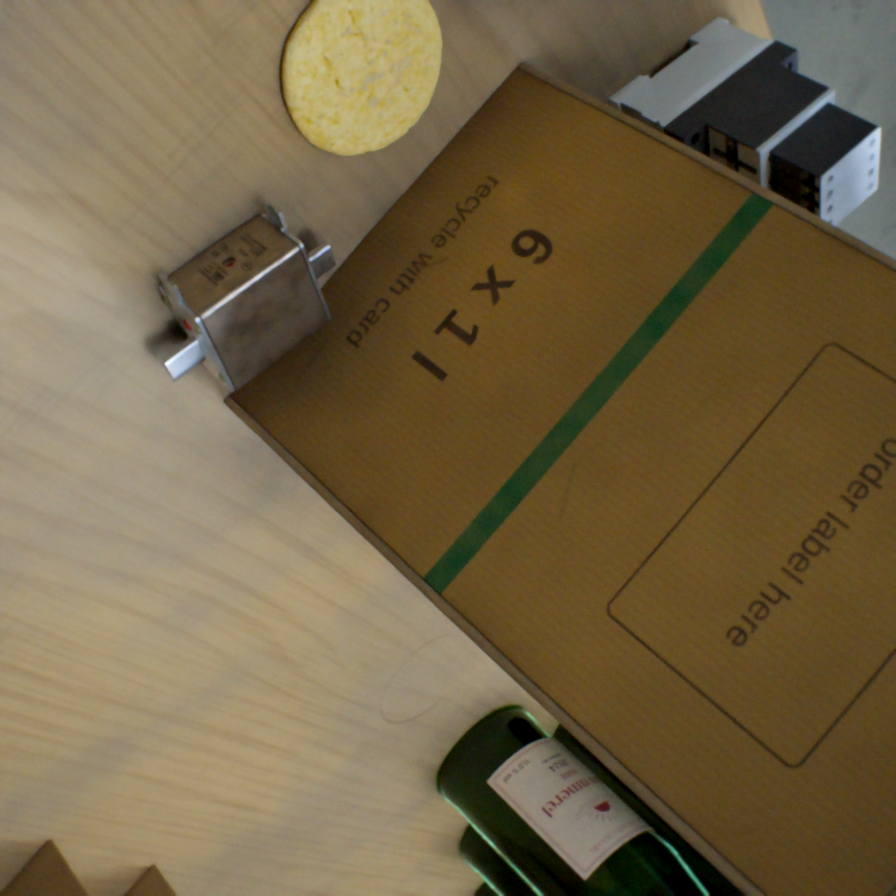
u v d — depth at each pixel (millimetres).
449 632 747
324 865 814
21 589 491
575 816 785
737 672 375
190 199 442
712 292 432
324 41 431
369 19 438
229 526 557
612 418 429
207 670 606
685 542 399
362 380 483
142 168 421
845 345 402
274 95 441
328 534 610
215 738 643
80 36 377
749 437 404
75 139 396
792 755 357
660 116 552
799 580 378
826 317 409
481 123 511
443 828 910
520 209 484
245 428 529
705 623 385
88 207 415
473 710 829
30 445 454
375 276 502
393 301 492
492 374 458
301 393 493
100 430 474
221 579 574
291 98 440
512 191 489
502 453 442
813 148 523
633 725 382
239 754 667
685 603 391
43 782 567
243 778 684
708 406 415
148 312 458
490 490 438
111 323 449
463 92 504
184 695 604
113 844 635
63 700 545
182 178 435
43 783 568
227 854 720
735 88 552
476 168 502
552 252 469
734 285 429
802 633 371
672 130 544
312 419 486
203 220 452
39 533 481
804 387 403
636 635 394
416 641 726
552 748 832
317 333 503
